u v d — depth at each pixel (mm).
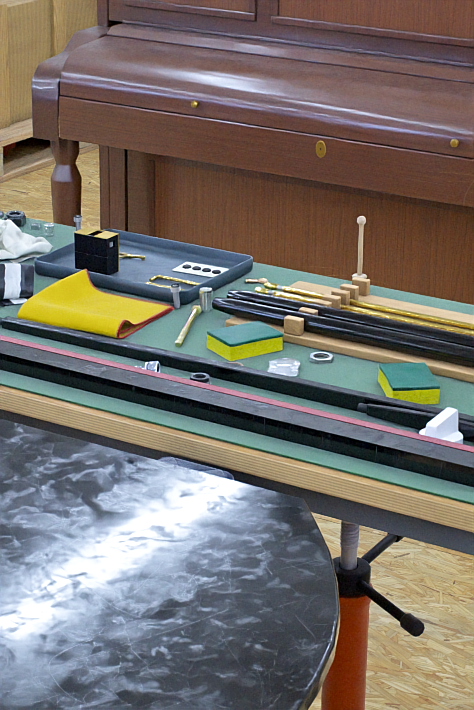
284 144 3698
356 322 2291
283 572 1722
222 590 1686
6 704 1494
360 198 3948
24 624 1621
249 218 4115
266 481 2017
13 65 6024
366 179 3623
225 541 1782
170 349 2265
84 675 1539
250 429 2020
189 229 4211
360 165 3620
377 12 3786
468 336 2224
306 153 3677
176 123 3821
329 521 3574
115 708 1491
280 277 2544
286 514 1842
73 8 6256
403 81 3666
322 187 3986
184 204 4197
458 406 2101
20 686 1521
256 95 3713
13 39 5997
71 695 1509
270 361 2214
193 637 1603
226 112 3750
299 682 1534
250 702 1503
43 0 6098
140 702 1500
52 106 3978
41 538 1782
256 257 4137
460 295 3892
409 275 3942
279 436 2002
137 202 4269
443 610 3238
